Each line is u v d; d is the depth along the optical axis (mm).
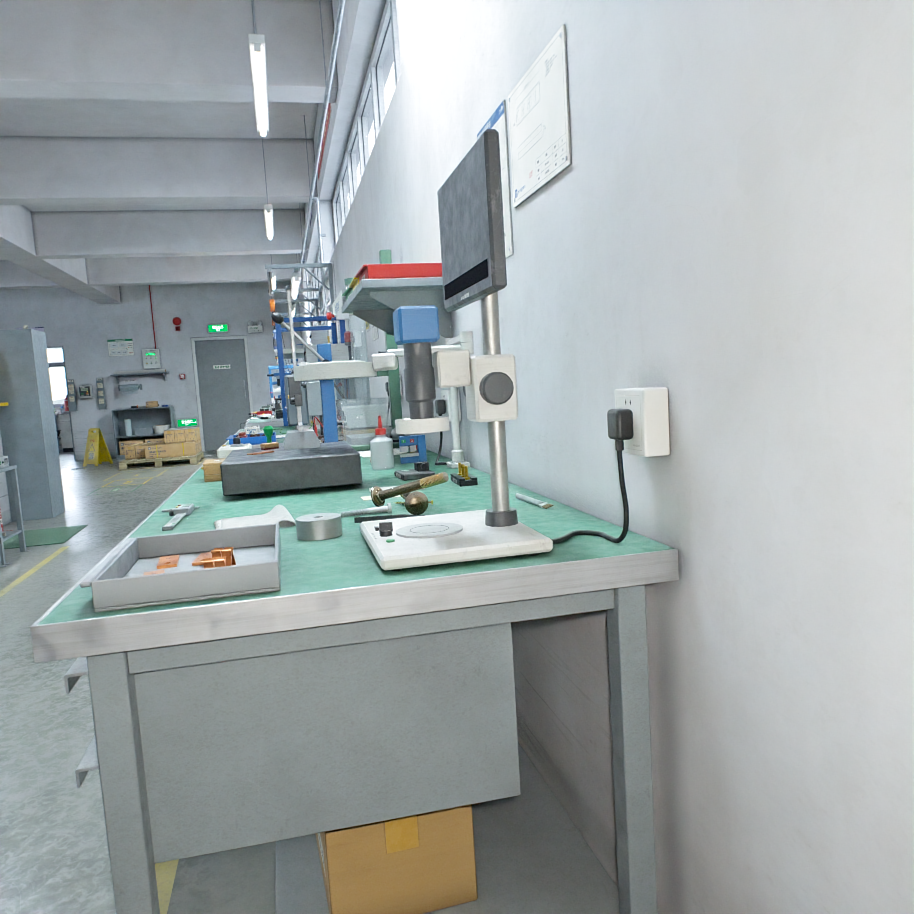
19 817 1920
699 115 841
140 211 9073
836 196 650
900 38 572
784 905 808
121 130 6344
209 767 931
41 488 6939
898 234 589
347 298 2532
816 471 703
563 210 1247
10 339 6777
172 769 921
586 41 1108
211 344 14029
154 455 11528
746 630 835
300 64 4389
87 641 810
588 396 1210
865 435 640
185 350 13883
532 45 1322
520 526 1054
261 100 3994
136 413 13778
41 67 4095
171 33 4223
